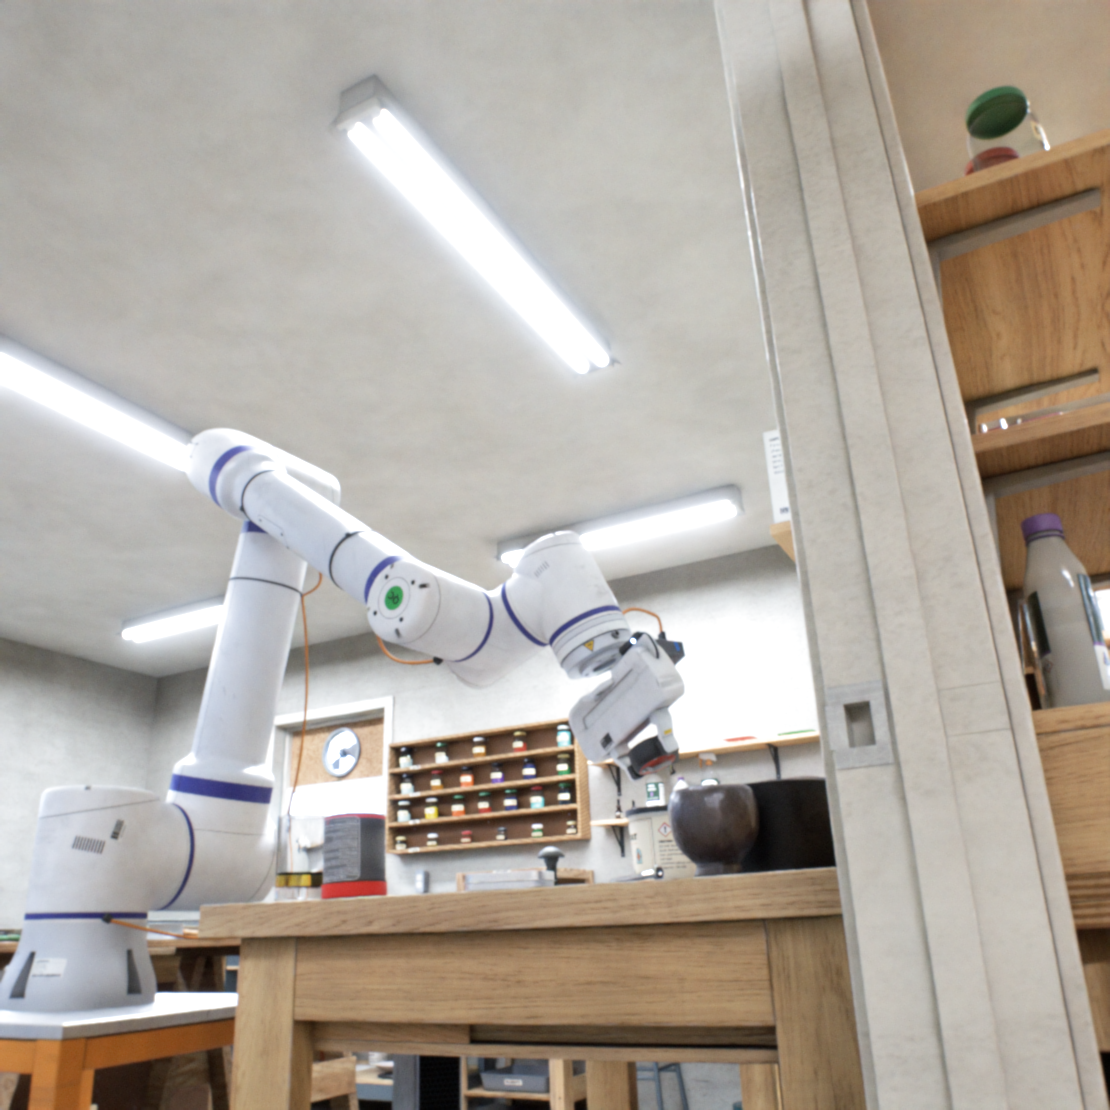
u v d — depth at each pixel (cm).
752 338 306.4
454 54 201.3
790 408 77.0
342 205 242.6
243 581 150.7
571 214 249.4
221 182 232.9
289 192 237.4
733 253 266.6
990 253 99.8
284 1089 100.2
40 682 588.5
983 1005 56.6
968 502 70.3
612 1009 86.3
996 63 188.8
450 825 515.6
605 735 114.9
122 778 627.2
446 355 308.9
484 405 339.4
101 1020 100.0
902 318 74.7
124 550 450.7
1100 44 184.6
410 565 109.2
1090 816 68.5
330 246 257.1
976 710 63.2
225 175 230.8
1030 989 56.7
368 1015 98.2
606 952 88.2
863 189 80.1
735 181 240.2
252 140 220.9
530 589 117.2
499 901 91.7
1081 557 108.7
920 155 212.3
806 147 82.9
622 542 441.5
